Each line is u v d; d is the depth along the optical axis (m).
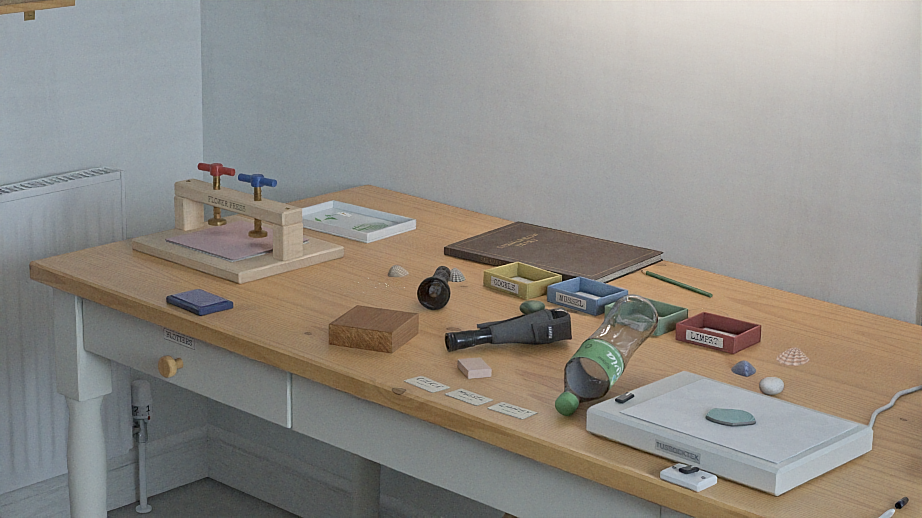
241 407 2.958
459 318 2.969
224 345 2.901
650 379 2.721
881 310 3.049
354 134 3.799
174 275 3.157
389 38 3.683
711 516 2.320
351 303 3.031
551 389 2.674
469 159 3.599
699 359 2.807
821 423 2.456
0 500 3.909
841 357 2.828
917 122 2.943
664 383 2.593
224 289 3.089
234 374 2.955
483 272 3.207
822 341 2.896
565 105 3.415
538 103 3.457
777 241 3.160
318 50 3.824
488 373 2.715
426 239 3.393
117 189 3.873
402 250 3.324
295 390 2.871
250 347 2.860
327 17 3.789
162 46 3.995
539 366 2.764
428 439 2.693
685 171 3.261
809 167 3.091
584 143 3.401
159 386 4.175
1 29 3.704
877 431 2.544
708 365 2.782
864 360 2.817
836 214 3.073
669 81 3.249
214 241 3.262
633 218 3.358
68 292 3.159
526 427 2.534
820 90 3.050
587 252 3.278
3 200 3.679
